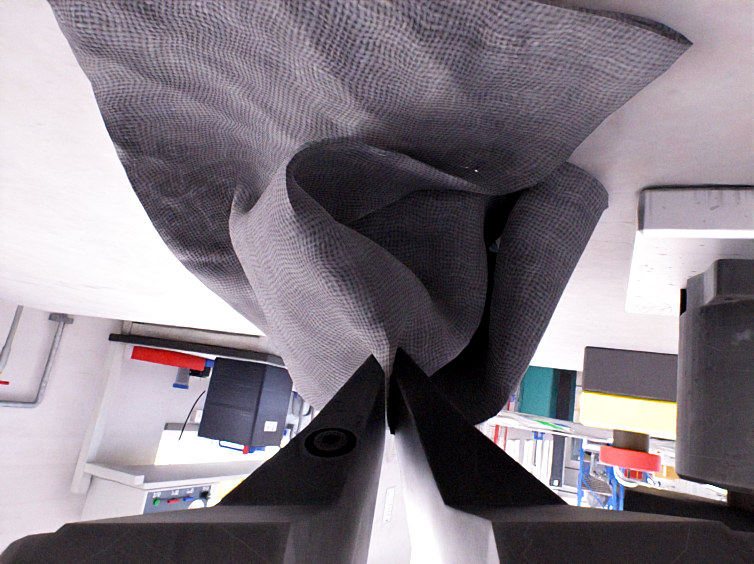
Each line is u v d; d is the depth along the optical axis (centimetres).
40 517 180.5
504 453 8.1
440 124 11.1
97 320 196.3
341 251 10.3
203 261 16.6
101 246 31.1
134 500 180.3
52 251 34.9
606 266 20.3
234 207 15.1
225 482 240.6
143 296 49.3
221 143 14.1
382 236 14.7
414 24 8.4
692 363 15.1
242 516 5.6
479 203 13.8
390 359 10.8
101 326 198.0
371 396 9.9
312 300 11.3
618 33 8.2
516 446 1392.7
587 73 9.1
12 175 20.9
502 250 13.3
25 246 34.7
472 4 7.8
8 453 169.3
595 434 116.4
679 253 14.2
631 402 35.6
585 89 9.5
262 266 12.1
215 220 16.2
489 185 12.0
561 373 450.6
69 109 14.6
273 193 10.4
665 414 34.7
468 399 13.3
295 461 7.9
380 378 10.7
